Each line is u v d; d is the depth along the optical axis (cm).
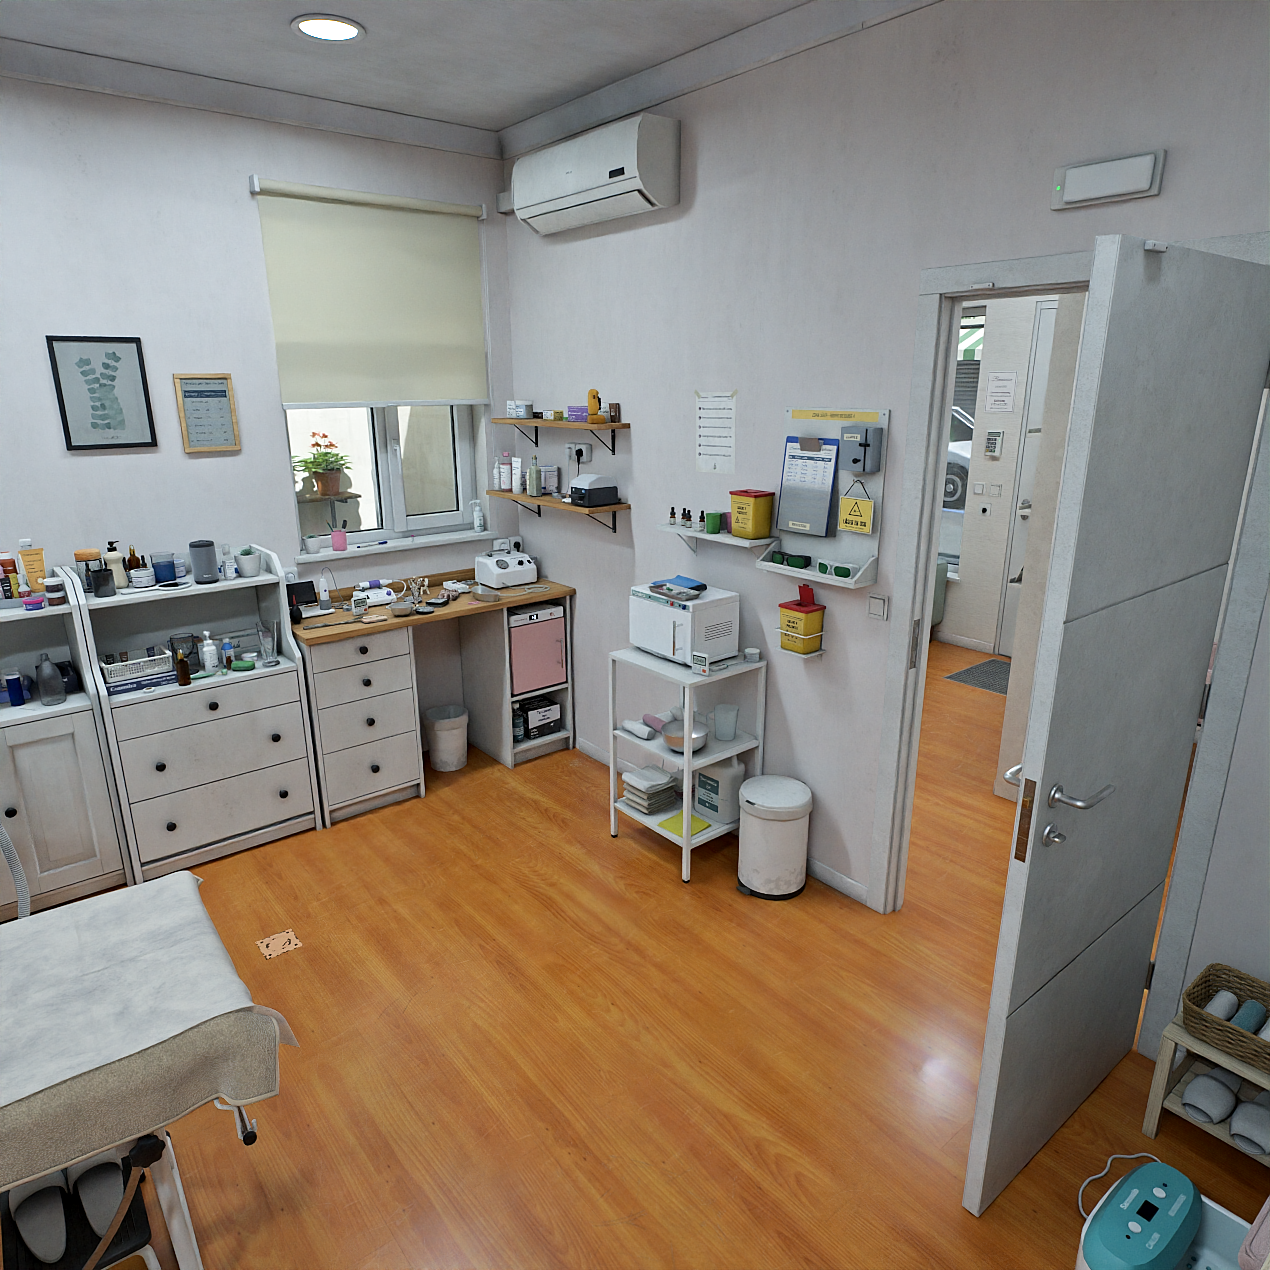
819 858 326.0
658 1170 207.8
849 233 266.6
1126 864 205.3
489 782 407.7
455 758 418.3
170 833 327.6
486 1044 247.5
